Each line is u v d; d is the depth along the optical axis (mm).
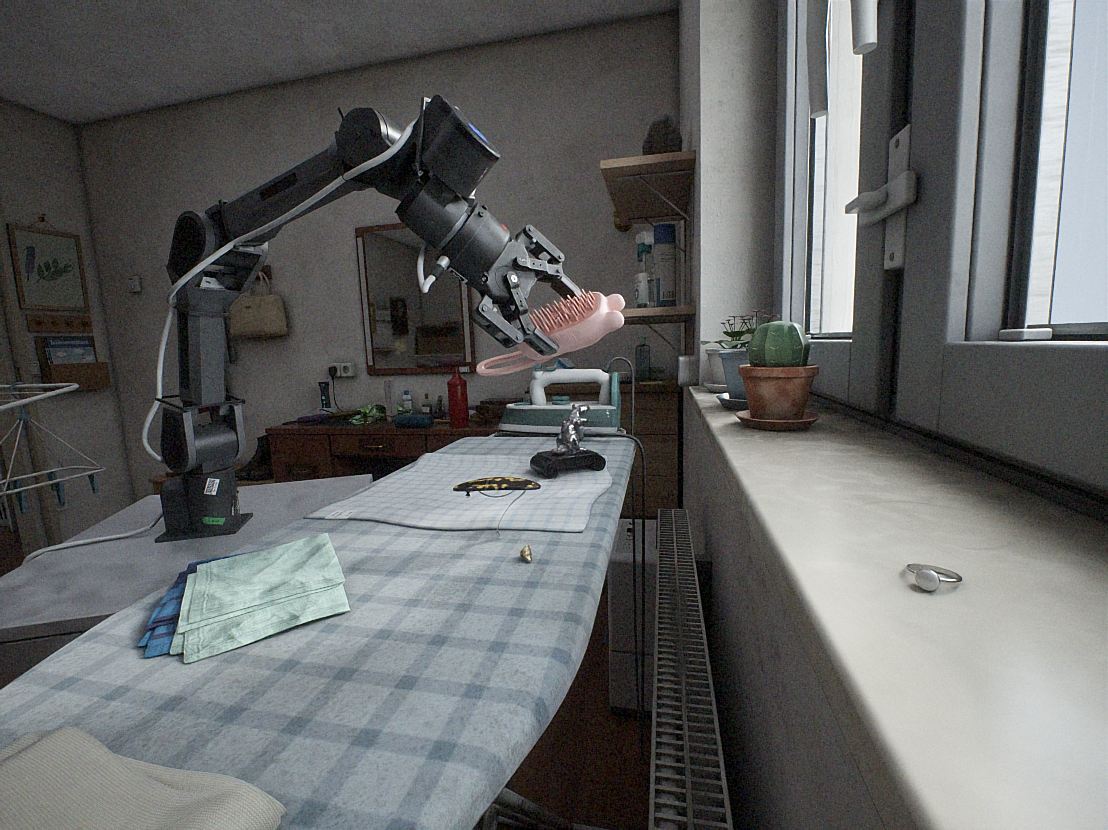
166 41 1983
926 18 377
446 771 222
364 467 2318
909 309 414
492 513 563
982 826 96
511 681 282
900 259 430
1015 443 288
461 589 392
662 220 1672
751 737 433
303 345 2536
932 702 130
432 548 475
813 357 684
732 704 554
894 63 441
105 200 2677
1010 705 128
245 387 2655
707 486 872
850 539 238
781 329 509
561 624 338
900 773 111
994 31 329
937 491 303
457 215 483
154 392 2800
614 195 1365
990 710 126
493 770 229
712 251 985
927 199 383
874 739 123
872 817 180
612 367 2207
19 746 229
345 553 469
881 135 462
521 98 2118
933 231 375
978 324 358
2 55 1993
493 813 642
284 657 310
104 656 315
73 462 2644
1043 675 138
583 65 2043
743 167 949
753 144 940
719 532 687
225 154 2471
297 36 2003
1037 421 270
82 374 2617
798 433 499
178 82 2291
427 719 255
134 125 2564
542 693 275
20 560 2611
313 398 2571
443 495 639
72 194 2635
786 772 308
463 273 508
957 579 187
